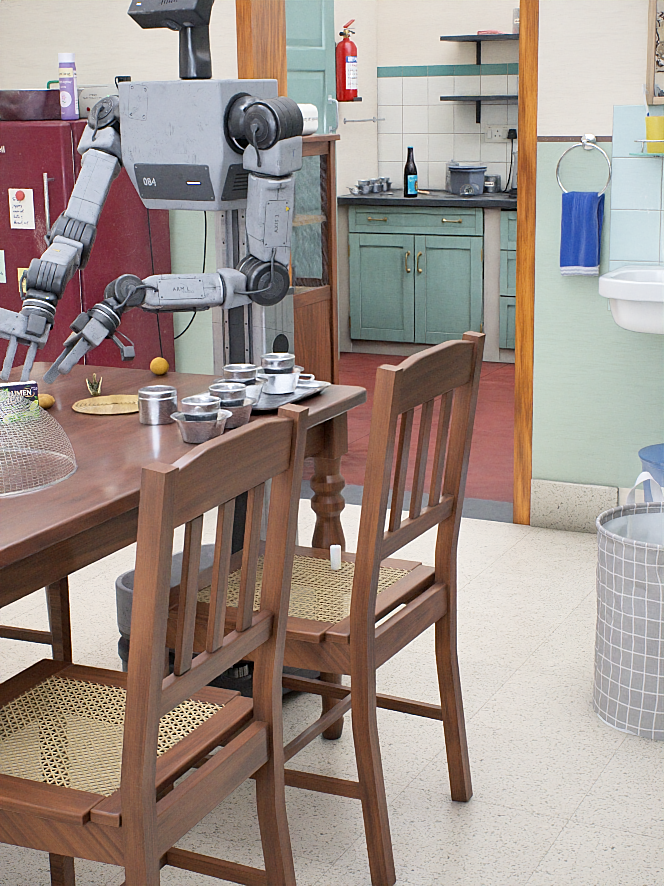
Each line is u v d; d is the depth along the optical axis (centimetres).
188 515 181.6
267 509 340.5
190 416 255.6
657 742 311.5
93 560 228.6
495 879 258.7
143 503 174.8
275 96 313.1
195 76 310.2
